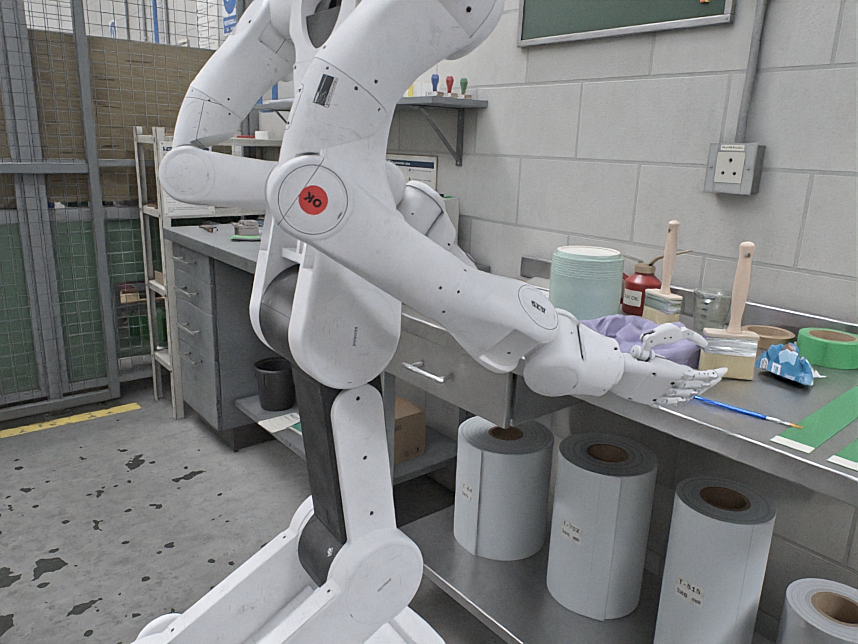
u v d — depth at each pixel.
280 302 0.919
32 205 2.673
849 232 1.283
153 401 3.109
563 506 1.484
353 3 0.793
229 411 2.598
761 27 1.342
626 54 1.604
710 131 1.469
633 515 1.426
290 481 2.429
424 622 1.285
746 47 1.384
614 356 0.835
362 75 0.648
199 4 3.544
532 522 1.678
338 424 0.953
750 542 1.203
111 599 1.786
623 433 1.768
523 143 1.900
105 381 3.018
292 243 0.975
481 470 1.640
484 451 1.623
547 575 1.593
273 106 2.592
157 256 3.118
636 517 1.431
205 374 2.610
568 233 1.819
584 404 1.859
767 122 1.372
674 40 1.505
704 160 1.489
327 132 0.656
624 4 1.576
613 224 1.701
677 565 1.286
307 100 0.657
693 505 1.251
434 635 1.252
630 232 1.665
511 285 0.789
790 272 1.378
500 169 1.986
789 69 1.326
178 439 2.732
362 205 0.688
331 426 0.961
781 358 1.120
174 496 2.302
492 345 0.789
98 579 1.863
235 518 2.183
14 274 2.748
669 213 1.574
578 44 1.708
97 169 2.749
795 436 0.896
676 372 0.858
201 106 1.009
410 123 2.290
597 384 0.828
